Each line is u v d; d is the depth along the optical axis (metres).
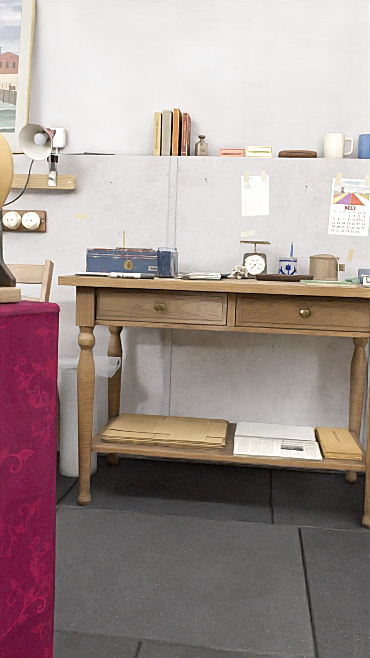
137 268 2.170
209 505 2.121
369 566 1.732
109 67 2.542
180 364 2.520
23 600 0.935
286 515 2.059
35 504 0.931
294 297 1.925
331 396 2.460
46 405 0.931
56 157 2.457
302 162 2.375
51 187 2.456
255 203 2.413
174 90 2.520
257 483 2.344
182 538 1.866
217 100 2.504
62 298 2.550
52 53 2.564
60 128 2.562
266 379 2.484
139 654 1.317
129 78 2.537
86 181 2.485
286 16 2.437
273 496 2.221
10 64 2.540
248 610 1.496
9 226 2.493
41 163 2.499
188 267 2.473
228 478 2.387
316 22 2.425
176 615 1.465
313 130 2.471
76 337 2.561
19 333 0.878
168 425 2.259
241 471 2.470
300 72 2.453
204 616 1.464
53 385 0.940
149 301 1.979
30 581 0.942
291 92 2.466
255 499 2.188
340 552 1.810
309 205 2.389
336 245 2.393
